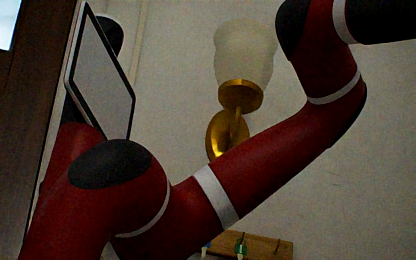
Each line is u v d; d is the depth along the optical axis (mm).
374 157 2138
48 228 1408
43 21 2155
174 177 2016
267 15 2284
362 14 1478
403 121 2204
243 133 2084
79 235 1411
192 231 1618
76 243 1406
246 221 1996
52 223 1410
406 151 2163
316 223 2025
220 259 1941
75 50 1520
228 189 1629
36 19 2154
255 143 1658
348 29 1513
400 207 2085
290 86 2192
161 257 1594
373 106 2209
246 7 2284
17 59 2091
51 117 2032
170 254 1602
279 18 1618
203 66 2173
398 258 2019
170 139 2061
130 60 2144
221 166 1646
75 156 1517
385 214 2068
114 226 1466
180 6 2248
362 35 1499
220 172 1639
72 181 1437
